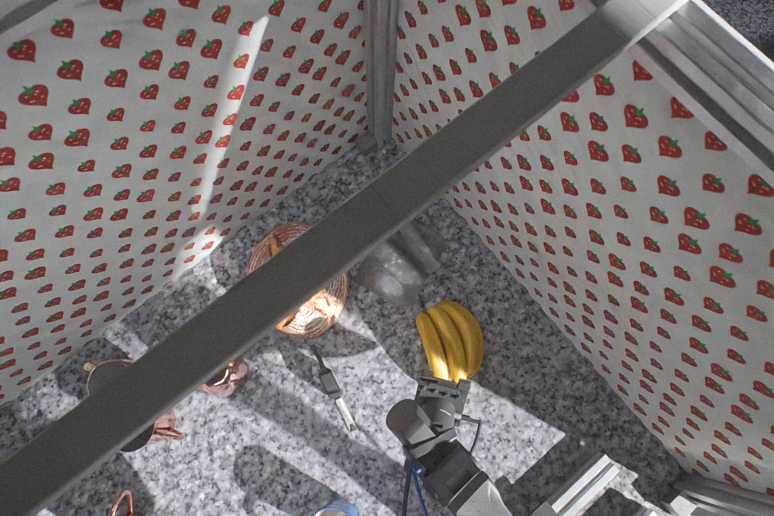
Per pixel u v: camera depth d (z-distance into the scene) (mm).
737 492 888
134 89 644
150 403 325
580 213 762
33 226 716
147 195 836
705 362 738
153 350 334
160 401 326
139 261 985
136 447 987
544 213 852
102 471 1051
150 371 331
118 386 328
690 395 834
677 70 434
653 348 836
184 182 878
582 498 1000
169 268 1092
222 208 1041
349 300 1142
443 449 793
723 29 416
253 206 1128
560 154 709
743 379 690
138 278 1035
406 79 964
